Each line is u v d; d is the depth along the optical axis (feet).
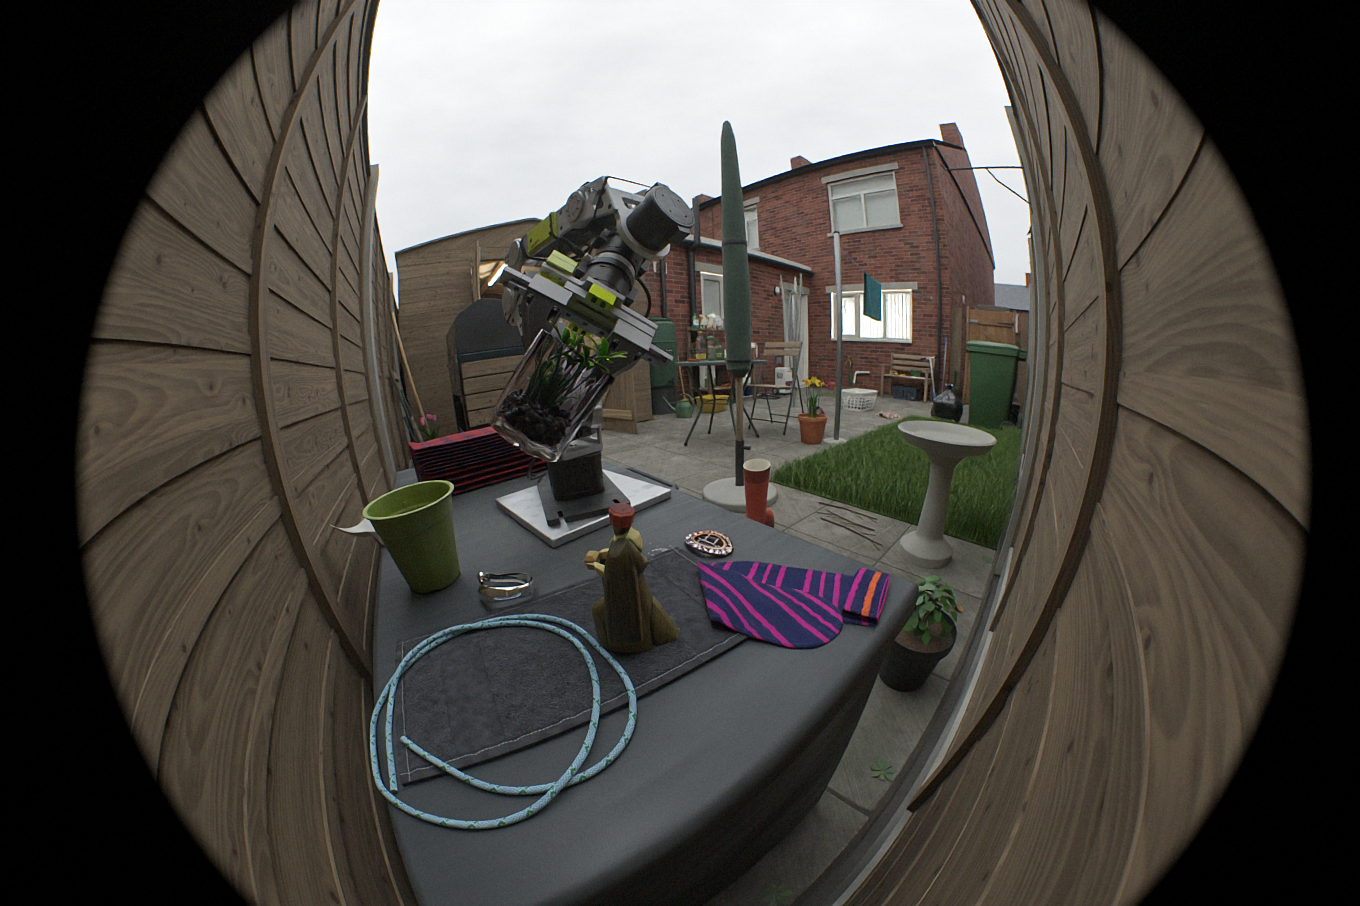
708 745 0.670
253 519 0.677
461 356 4.598
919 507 5.358
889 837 1.095
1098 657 0.333
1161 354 0.252
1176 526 0.194
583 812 0.505
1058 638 0.612
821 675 0.835
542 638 0.978
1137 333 0.353
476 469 2.349
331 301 1.930
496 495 2.165
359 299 3.208
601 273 1.133
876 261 19.621
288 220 0.823
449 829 0.399
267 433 0.841
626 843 0.449
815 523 5.607
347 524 1.926
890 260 18.899
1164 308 0.212
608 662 0.899
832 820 1.572
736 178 4.807
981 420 11.381
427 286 8.301
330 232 1.648
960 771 0.877
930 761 1.627
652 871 0.437
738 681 0.845
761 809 0.839
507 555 1.466
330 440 1.862
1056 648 0.585
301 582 0.957
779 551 1.446
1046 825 0.184
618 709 0.764
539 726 0.686
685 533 1.633
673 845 0.459
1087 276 0.760
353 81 0.838
